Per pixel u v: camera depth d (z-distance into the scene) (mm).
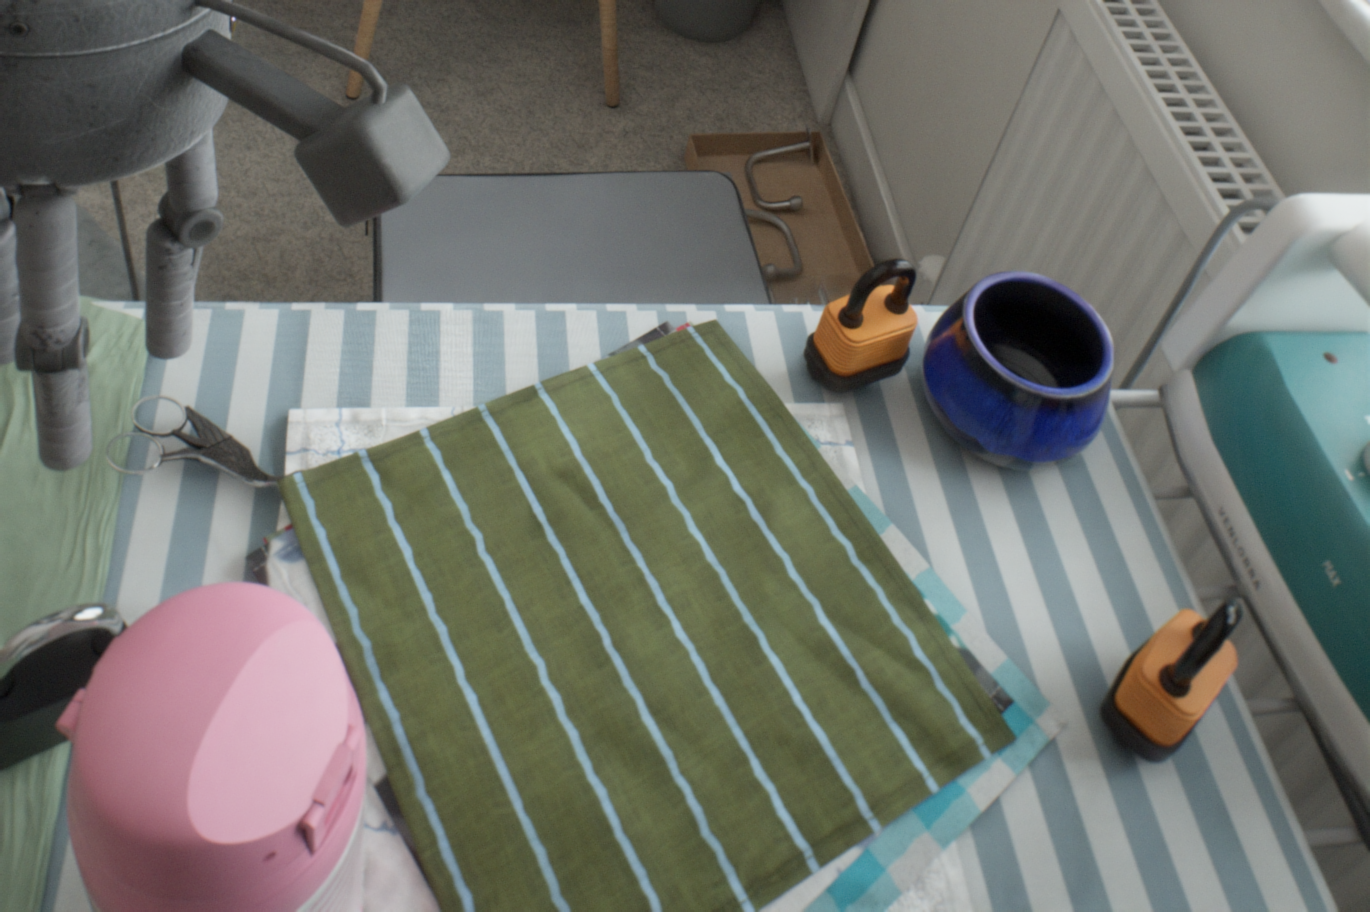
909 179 1790
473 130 1954
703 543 540
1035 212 1231
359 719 324
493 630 499
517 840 444
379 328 608
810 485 568
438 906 427
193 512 525
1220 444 608
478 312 623
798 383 619
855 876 454
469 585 511
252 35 2043
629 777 465
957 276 1393
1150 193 1042
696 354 617
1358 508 549
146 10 298
